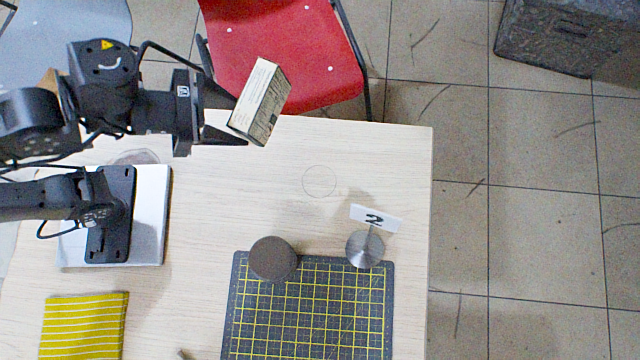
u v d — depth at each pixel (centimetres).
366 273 80.8
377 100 171.6
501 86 172.3
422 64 175.6
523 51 169.1
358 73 122.7
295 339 77.8
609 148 164.5
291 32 129.0
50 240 83.8
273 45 128.0
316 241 82.8
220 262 82.1
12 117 46.9
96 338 78.3
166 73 176.5
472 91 171.9
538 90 171.6
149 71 176.9
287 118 89.8
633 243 154.8
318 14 129.8
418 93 172.1
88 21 130.3
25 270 82.3
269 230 83.5
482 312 149.3
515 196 160.1
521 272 152.7
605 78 172.4
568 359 144.8
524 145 165.4
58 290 81.2
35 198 64.4
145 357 77.7
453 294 151.1
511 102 170.3
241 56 126.9
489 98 171.0
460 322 148.5
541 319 148.3
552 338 146.6
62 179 67.6
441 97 171.5
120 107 49.8
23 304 80.6
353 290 80.0
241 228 83.7
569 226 156.8
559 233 156.2
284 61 126.2
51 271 82.2
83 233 82.2
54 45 129.2
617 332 146.8
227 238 83.3
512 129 167.3
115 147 88.7
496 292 151.0
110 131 54.0
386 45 178.2
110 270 82.0
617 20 140.1
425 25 180.5
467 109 169.9
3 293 81.2
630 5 140.8
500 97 171.0
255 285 80.5
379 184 85.6
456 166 163.6
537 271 152.7
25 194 63.7
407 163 86.7
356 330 78.1
